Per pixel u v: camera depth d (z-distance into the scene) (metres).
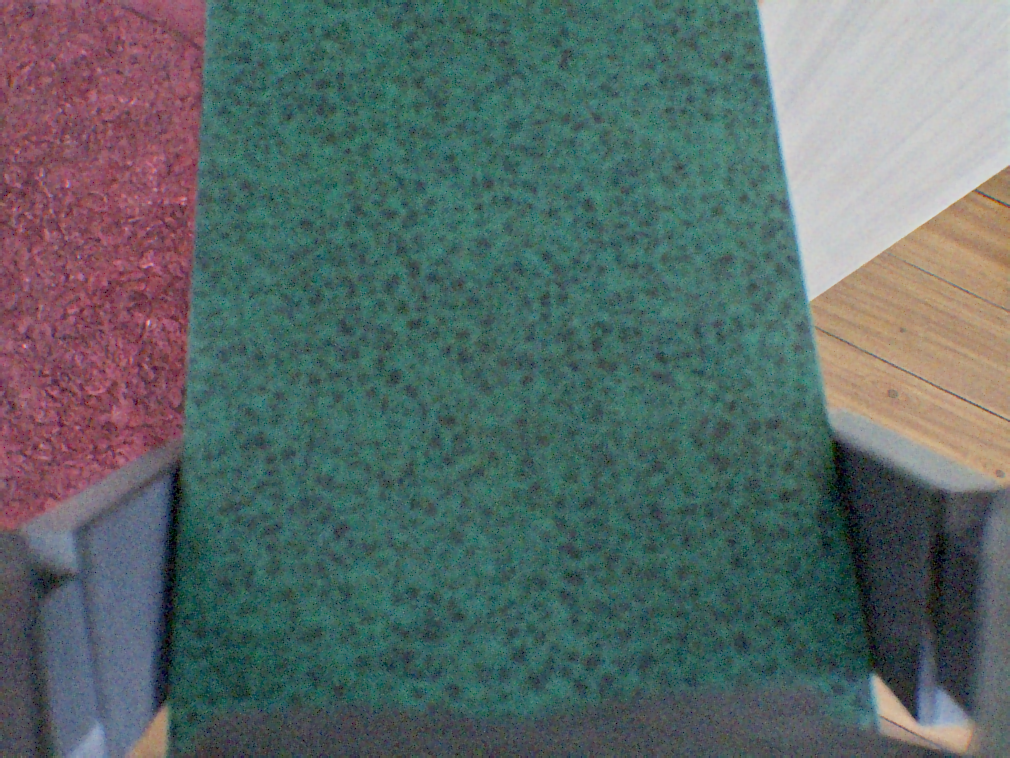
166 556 0.083
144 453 0.153
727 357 0.087
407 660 0.079
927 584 0.069
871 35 0.279
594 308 0.089
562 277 0.090
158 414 0.154
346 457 0.084
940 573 0.069
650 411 0.085
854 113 0.320
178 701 0.078
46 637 0.064
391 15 0.100
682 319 0.088
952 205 1.125
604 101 0.096
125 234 0.160
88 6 0.168
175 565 0.085
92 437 0.153
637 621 0.080
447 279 0.090
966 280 1.108
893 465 0.076
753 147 0.094
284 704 0.077
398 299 0.089
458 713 0.077
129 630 0.075
